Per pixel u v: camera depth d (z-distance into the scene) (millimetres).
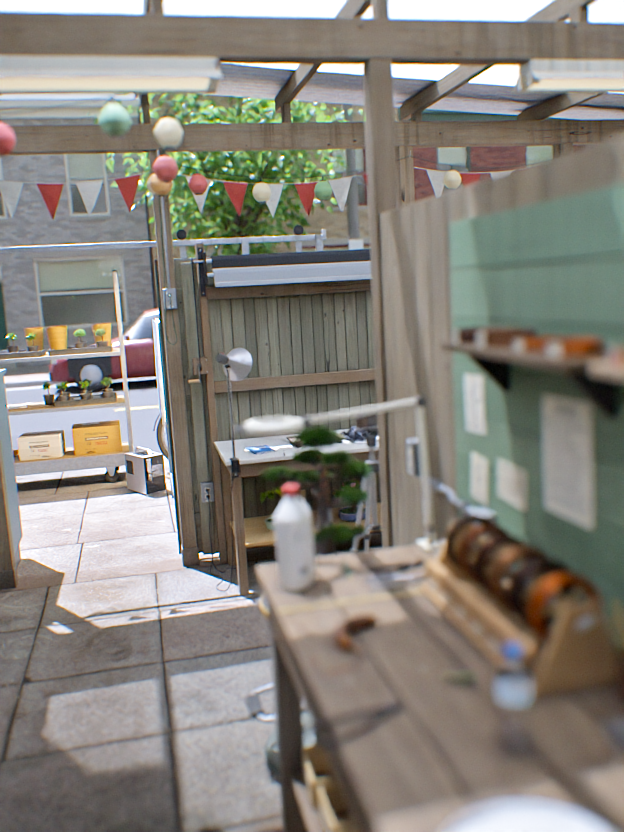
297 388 4916
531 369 1901
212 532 4925
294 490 2099
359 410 2331
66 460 7012
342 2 3320
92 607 4330
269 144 4641
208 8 3415
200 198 4710
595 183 1619
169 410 4845
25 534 5754
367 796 1250
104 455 7079
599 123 5080
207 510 4898
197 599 4361
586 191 1652
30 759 2925
